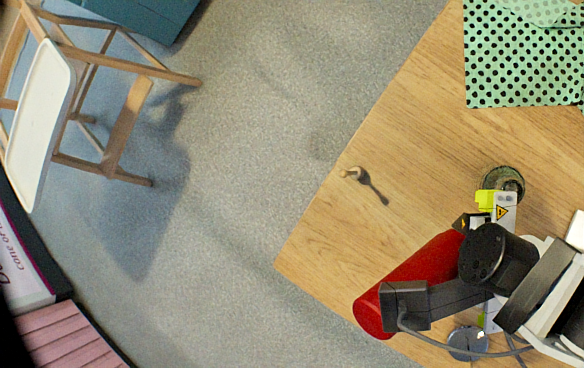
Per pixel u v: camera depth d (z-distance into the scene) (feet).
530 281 1.032
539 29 2.156
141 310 4.499
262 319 4.502
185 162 4.571
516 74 2.148
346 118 4.583
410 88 2.151
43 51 2.081
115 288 4.509
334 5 4.629
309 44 4.614
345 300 2.113
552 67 2.149
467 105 2.143
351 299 2.113
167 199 4.555
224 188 4.559
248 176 4.563
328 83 4.597
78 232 4.537
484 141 2.140
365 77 4.598
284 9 4.631
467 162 2.137
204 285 4.516
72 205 4.552
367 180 2.135
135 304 4.502
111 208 4.551
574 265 1.014
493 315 1.464
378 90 4.592
